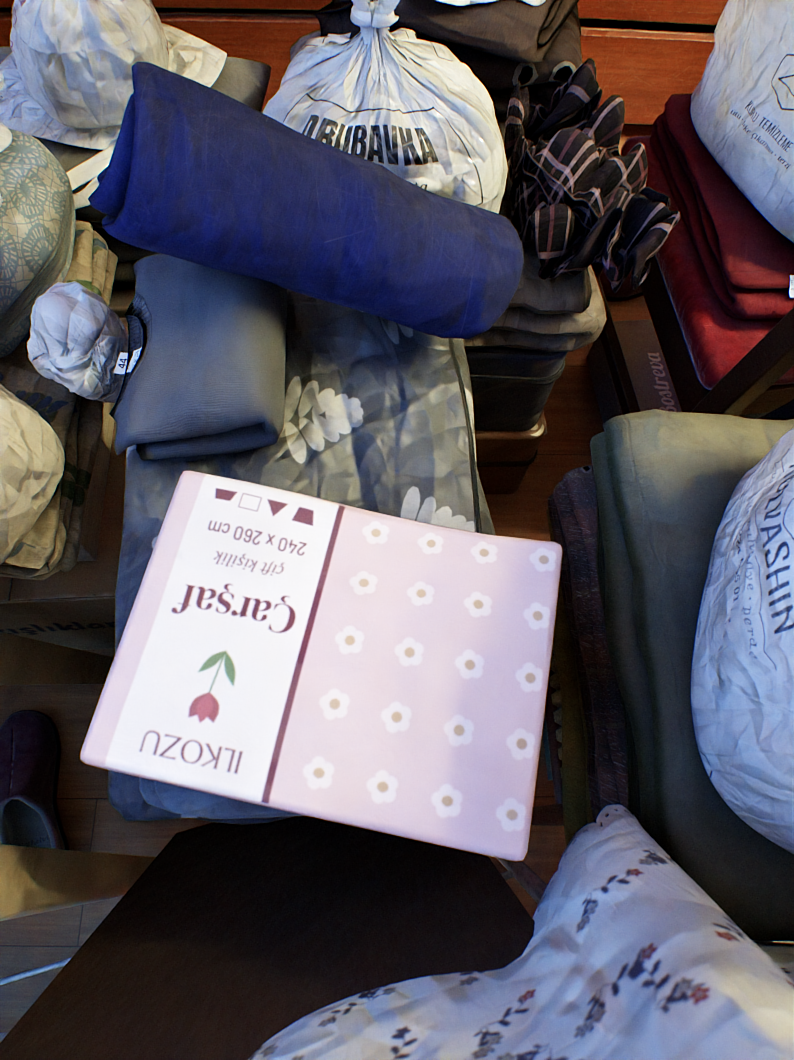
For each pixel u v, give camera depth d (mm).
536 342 791
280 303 554
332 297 515
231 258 470
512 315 750
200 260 477
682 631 514
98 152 819
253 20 1266
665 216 628
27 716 973
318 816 394
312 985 417
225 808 427
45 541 614
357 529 464
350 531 463
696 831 461
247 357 501
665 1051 244
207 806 426
